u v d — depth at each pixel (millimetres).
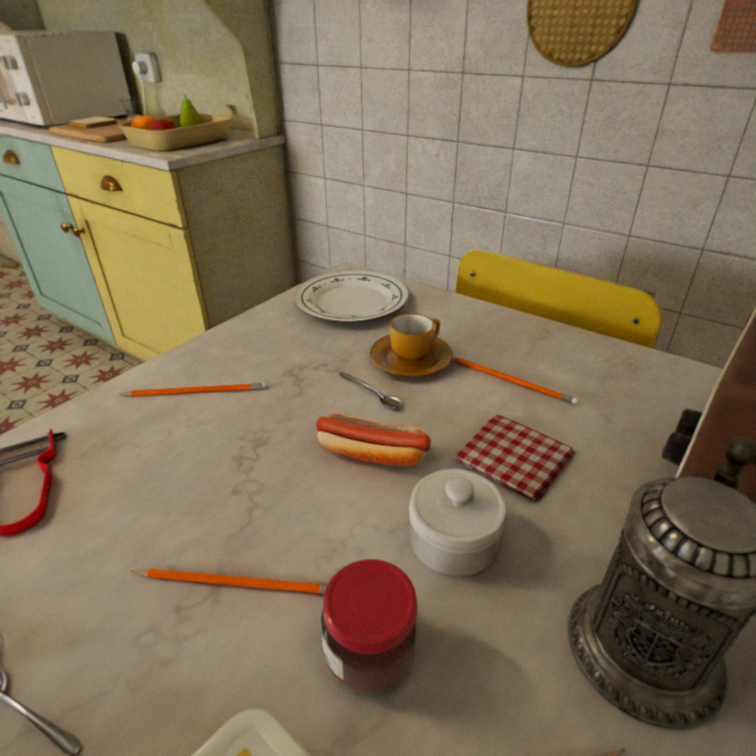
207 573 465
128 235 1668
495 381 706
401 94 1353
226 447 601
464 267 1007
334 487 549
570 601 441
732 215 1061
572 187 1215
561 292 906
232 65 1606
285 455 589
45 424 636
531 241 1332
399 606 364
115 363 2151
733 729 362
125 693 383
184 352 771
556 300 917
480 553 446
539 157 1226
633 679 369
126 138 1581
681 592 311
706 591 301
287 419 642
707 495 330
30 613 435
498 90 1211
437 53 1252
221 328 829
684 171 1074
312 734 361
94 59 1761
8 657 405
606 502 530
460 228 1433
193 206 1467
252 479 559
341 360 751
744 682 387
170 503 532
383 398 669
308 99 1527
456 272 1506
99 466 577
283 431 623
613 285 849
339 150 1546
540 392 685
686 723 361
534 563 472
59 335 2342
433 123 1339
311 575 463
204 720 368
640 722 366
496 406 661
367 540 494
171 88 1808
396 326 737
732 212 1058
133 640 416
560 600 442
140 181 1478
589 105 1118
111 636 419
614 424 631
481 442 590
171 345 1843
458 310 875
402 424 633
